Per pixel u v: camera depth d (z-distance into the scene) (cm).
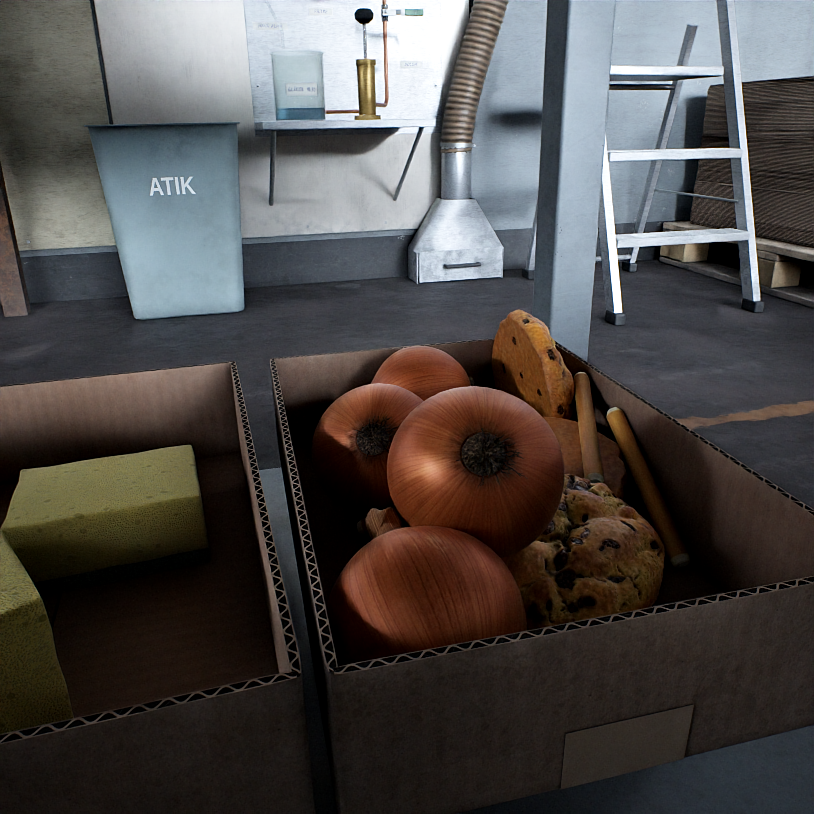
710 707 24.0
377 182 223.4
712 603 22.2
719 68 182.2
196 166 176.7
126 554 34.1
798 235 200.2
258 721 19.6
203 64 198.8
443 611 22.0
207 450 47.5
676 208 255.3
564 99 53.4
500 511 26.4
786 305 193.0
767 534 29.6
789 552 28.4
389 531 27.4
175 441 46.6
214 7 194.5
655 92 237.5
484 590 22.9
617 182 245.7
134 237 179.8
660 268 244.0
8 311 194.1
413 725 21.0
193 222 182.1
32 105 191.6
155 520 34.0
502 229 241.0
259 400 132.1
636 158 176.3
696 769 32.5
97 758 18.5
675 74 179.8
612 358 152.0
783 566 28.9
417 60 212.9
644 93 236.6
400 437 28.5
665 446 36.4
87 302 209.9
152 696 27.4
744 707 24.5
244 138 208.6
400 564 23.1
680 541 34.6
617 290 176.4
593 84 53.5
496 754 22.3
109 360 156.5
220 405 46.6
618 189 246.7
